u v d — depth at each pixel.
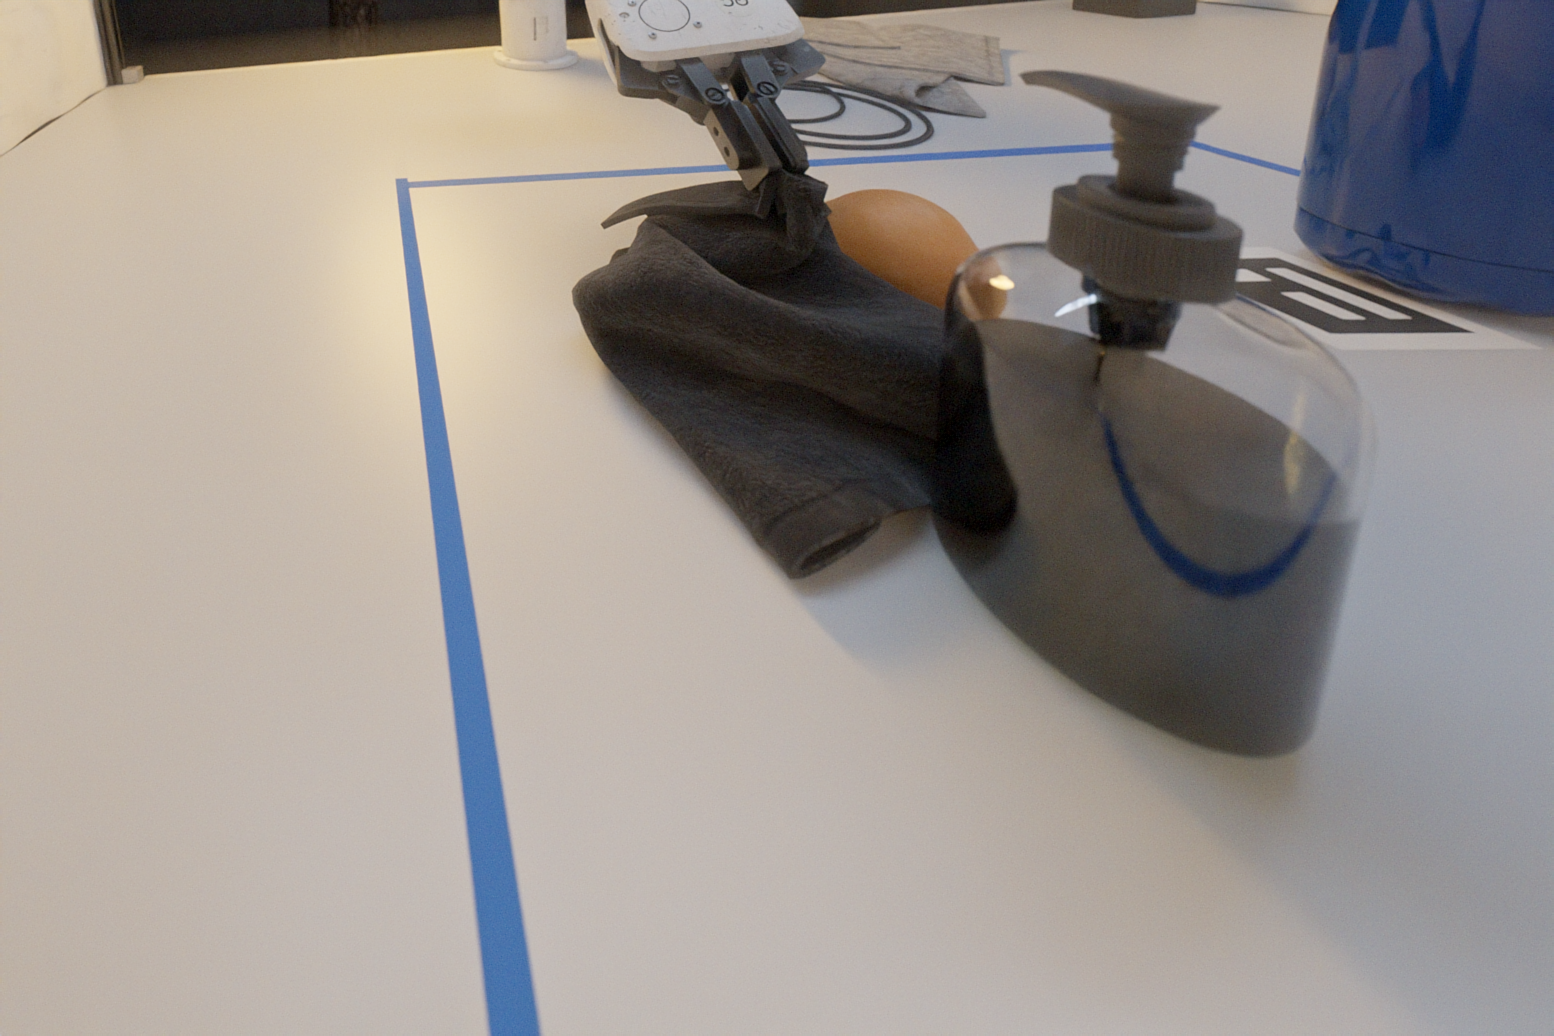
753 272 0.274
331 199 0.487
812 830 0.141
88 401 0.300
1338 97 0.278
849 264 0.272
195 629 0.196
